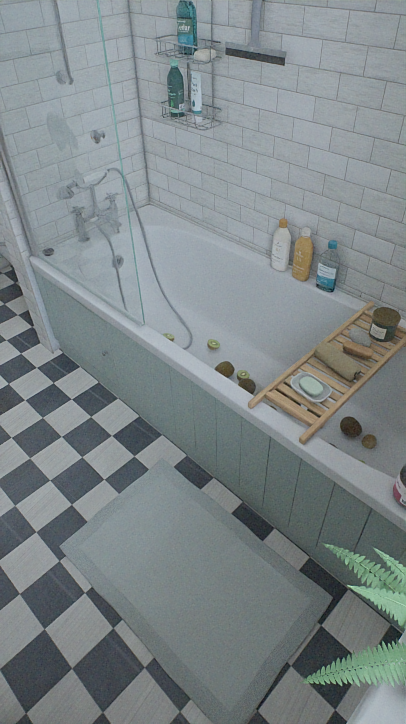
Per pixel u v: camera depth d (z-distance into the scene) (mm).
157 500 1790
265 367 2106
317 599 1518
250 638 1444
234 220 2033
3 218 1936
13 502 1807
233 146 1832
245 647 1427
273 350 2121
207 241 2115
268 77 1575
